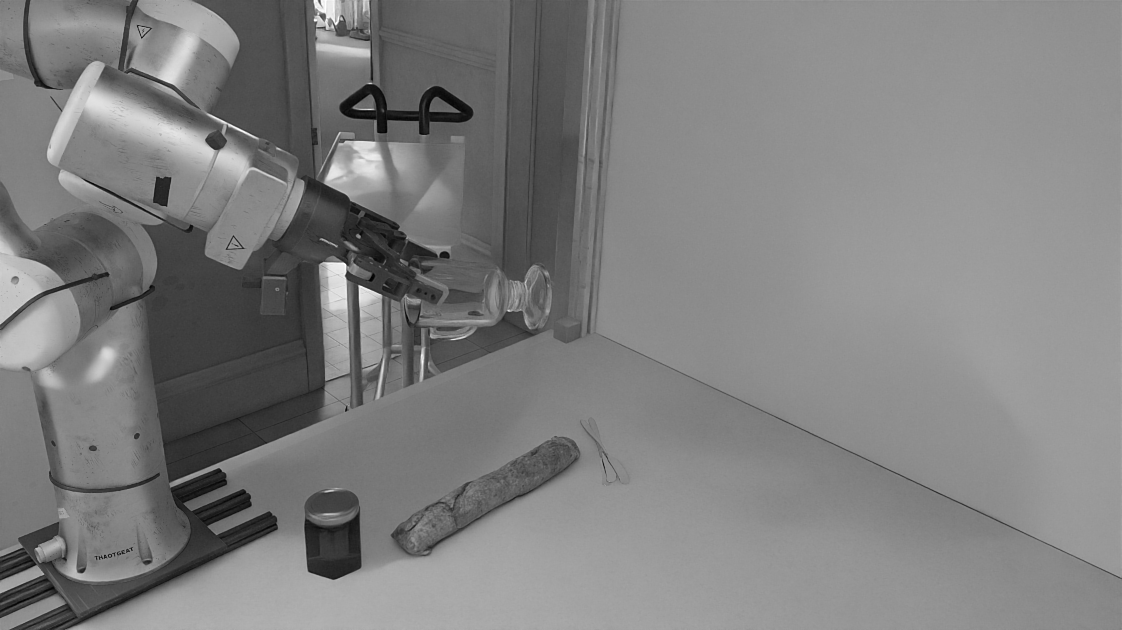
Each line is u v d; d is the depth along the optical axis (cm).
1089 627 120.4
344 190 222.2
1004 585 126.7
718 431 157.3
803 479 146.2
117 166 81.1
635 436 154.6
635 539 131.1
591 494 139.8
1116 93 113.9
